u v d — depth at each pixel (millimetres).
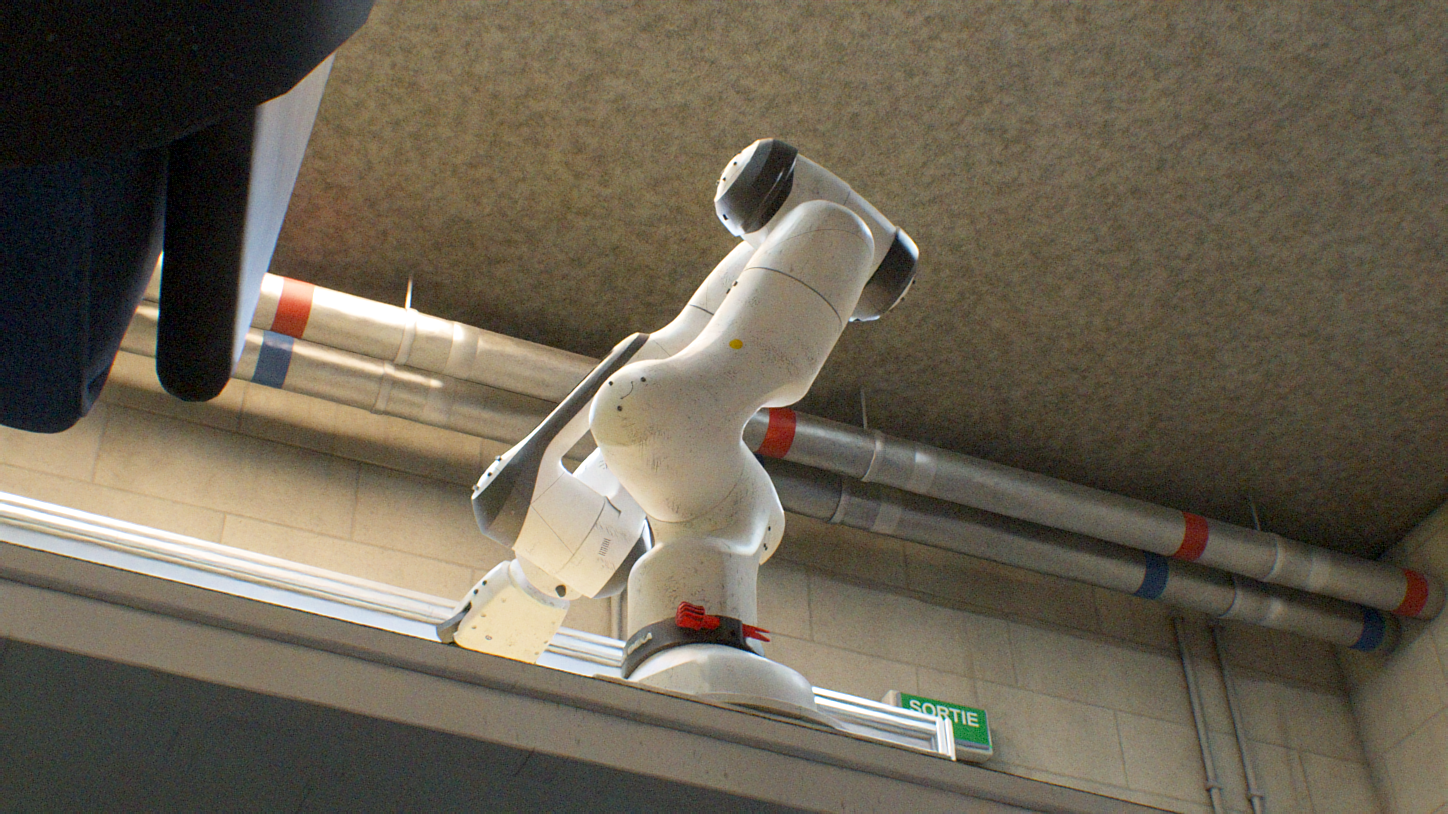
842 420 4171
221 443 3738
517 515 1876
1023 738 4089
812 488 4000
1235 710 4369
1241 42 3388
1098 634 4376
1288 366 4061
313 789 1405
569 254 3763
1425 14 3348
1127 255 3795
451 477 3912
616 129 3516
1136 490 4383
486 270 3793
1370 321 3957
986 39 3372
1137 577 4246
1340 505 4442
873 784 1395
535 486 1881
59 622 1191
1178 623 4474
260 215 413
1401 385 4116
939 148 3567
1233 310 3924
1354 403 4159
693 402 1633
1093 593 4453
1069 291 3871
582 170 3593
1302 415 4187
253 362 3639
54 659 1190
